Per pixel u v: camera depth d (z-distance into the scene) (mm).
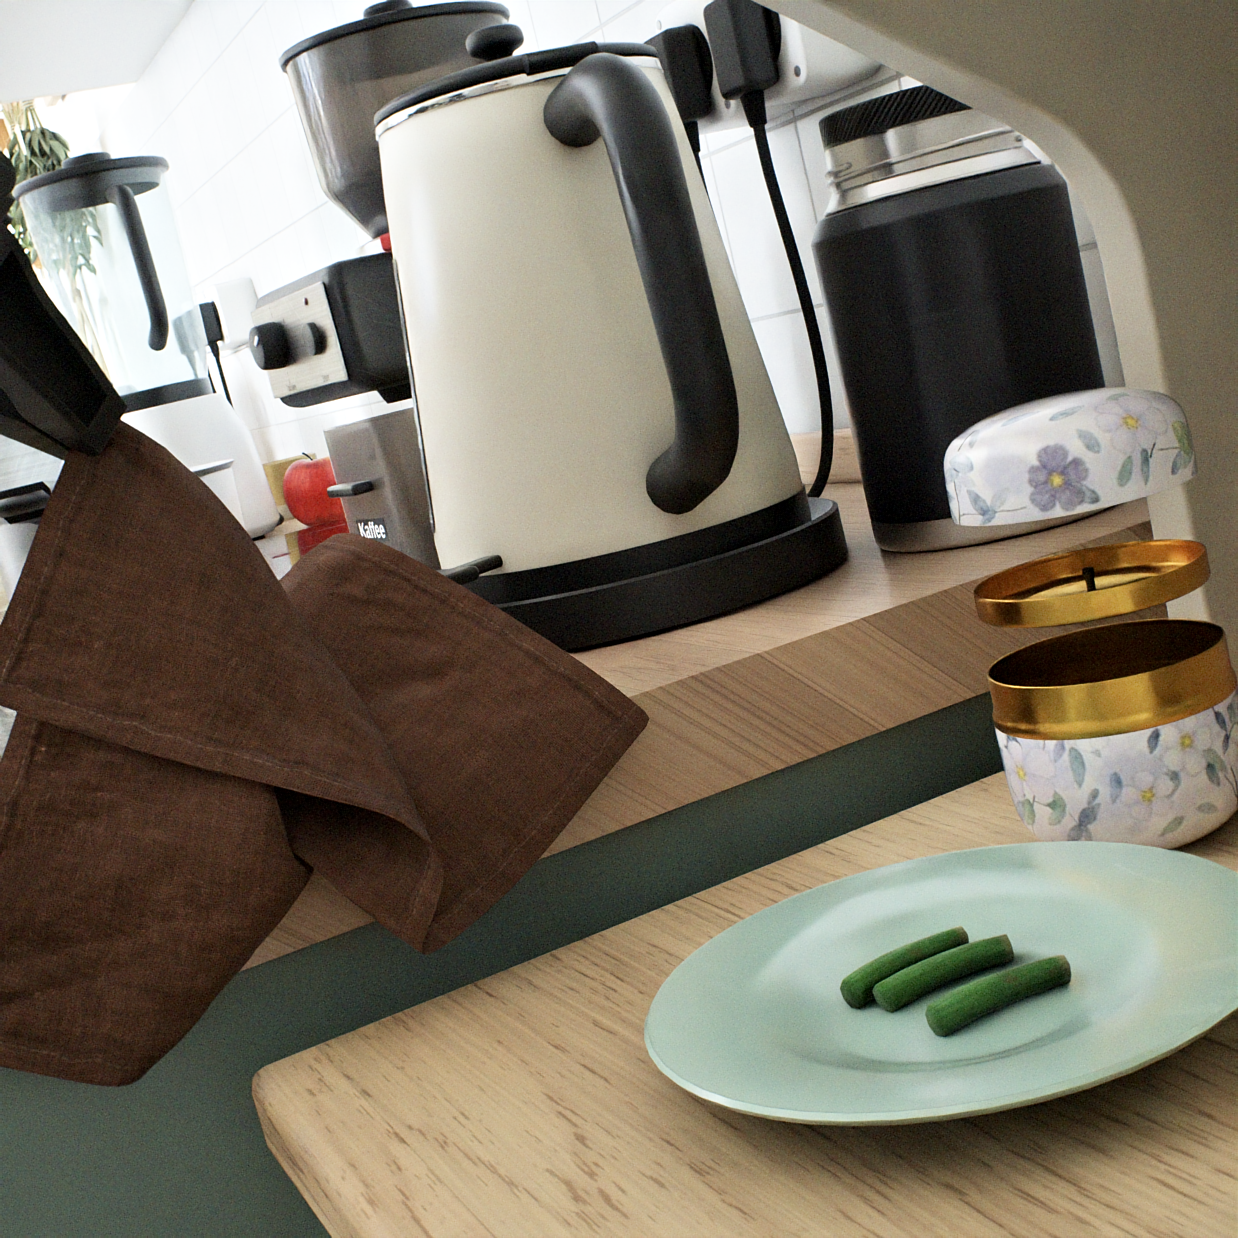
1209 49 567
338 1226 404
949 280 651
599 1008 462
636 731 544
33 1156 484
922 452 671
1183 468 453
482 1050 453
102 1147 492
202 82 1972
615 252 647
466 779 521
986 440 458
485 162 643
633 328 649
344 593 557
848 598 627
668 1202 352
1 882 474
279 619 511
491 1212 365
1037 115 542
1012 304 653
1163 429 449
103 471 514
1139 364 574
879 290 663
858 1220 328
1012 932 424
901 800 605
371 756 493
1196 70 565
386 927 481
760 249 1001
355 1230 384
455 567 659
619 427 648
